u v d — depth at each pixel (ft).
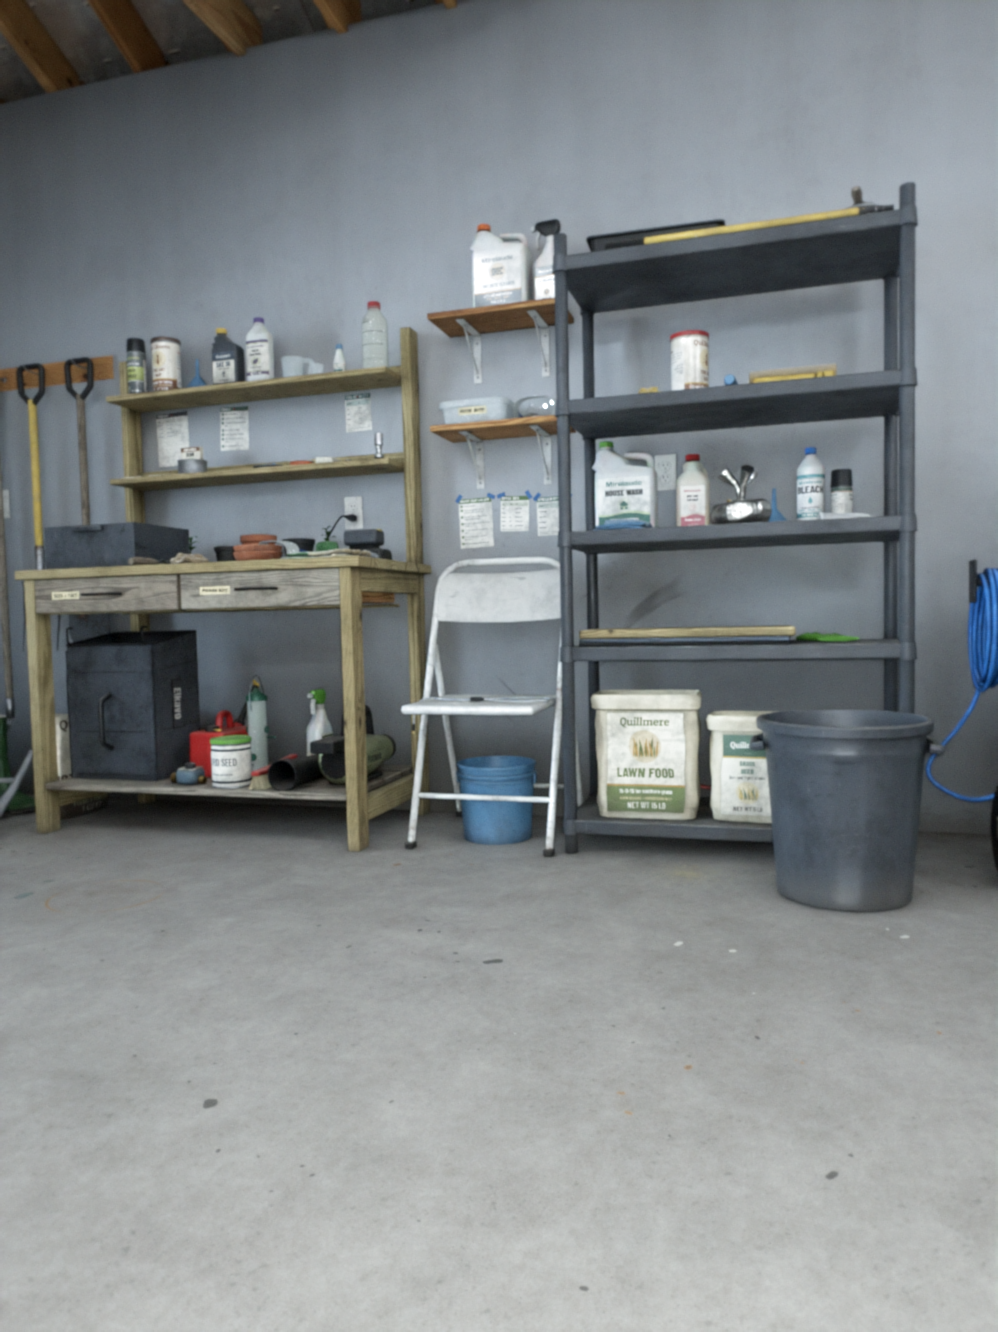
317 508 11.239
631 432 9.614
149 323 11.770
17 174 12.221
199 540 11.743
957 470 9.184
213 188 11.394
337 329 11.025
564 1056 4.813
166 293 11.673
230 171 11.313
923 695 9.394
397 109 10.649
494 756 10.011
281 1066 4.774
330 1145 4.045
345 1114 4.296
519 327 10.295
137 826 10.548
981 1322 2.962
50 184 12.080
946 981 5.666
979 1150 3.899
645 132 9.863
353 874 8.352
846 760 6.843
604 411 8.591
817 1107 4.264
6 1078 4.713
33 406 12.085
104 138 11.803
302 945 6.551
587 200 10.082
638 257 8.389
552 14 10.074
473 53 10.353
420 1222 3.516
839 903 7.005
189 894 7.849
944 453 9.209
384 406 10.909
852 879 6.965
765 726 7.282
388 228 10.765
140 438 11.823
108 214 11.852
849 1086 4.446
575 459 10.287
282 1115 4.300
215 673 11.789
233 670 11.710
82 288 12.031
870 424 9.390
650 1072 4.625
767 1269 3.223
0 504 12.343
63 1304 3.132
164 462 11.820
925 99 9.074
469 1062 4.772
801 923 6.774
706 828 8.511
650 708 8.715
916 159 9.128
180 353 11.328
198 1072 4.731
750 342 9.679
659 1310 3.044
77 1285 3.221
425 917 7.104
